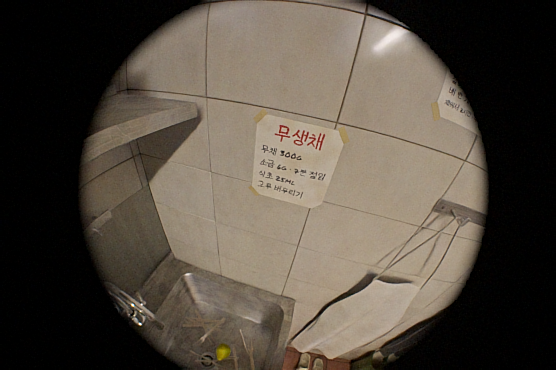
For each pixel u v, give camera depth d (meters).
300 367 1.093
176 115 0.312
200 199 0.581
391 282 0.591
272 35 0.304
